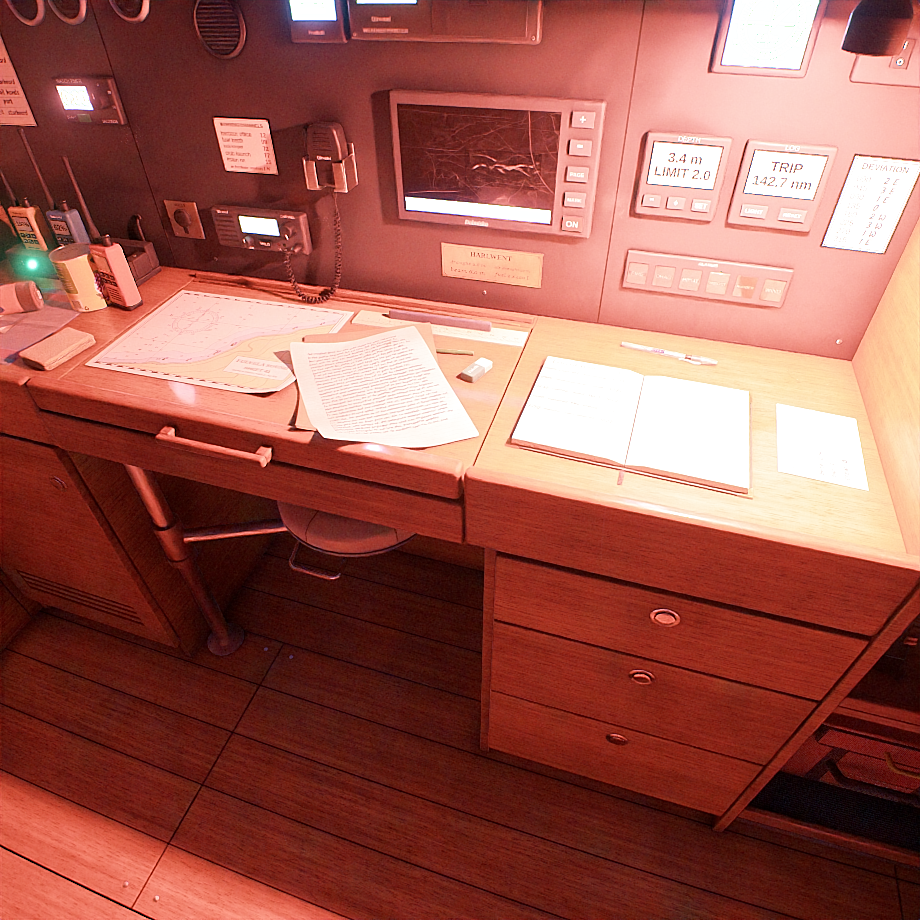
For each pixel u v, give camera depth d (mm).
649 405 840
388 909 1076
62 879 1112
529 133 847
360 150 956
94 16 938
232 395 896
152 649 1477
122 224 1200
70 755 1286
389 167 960
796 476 747
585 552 740
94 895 1093
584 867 1119
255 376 928
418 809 1201
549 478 753
